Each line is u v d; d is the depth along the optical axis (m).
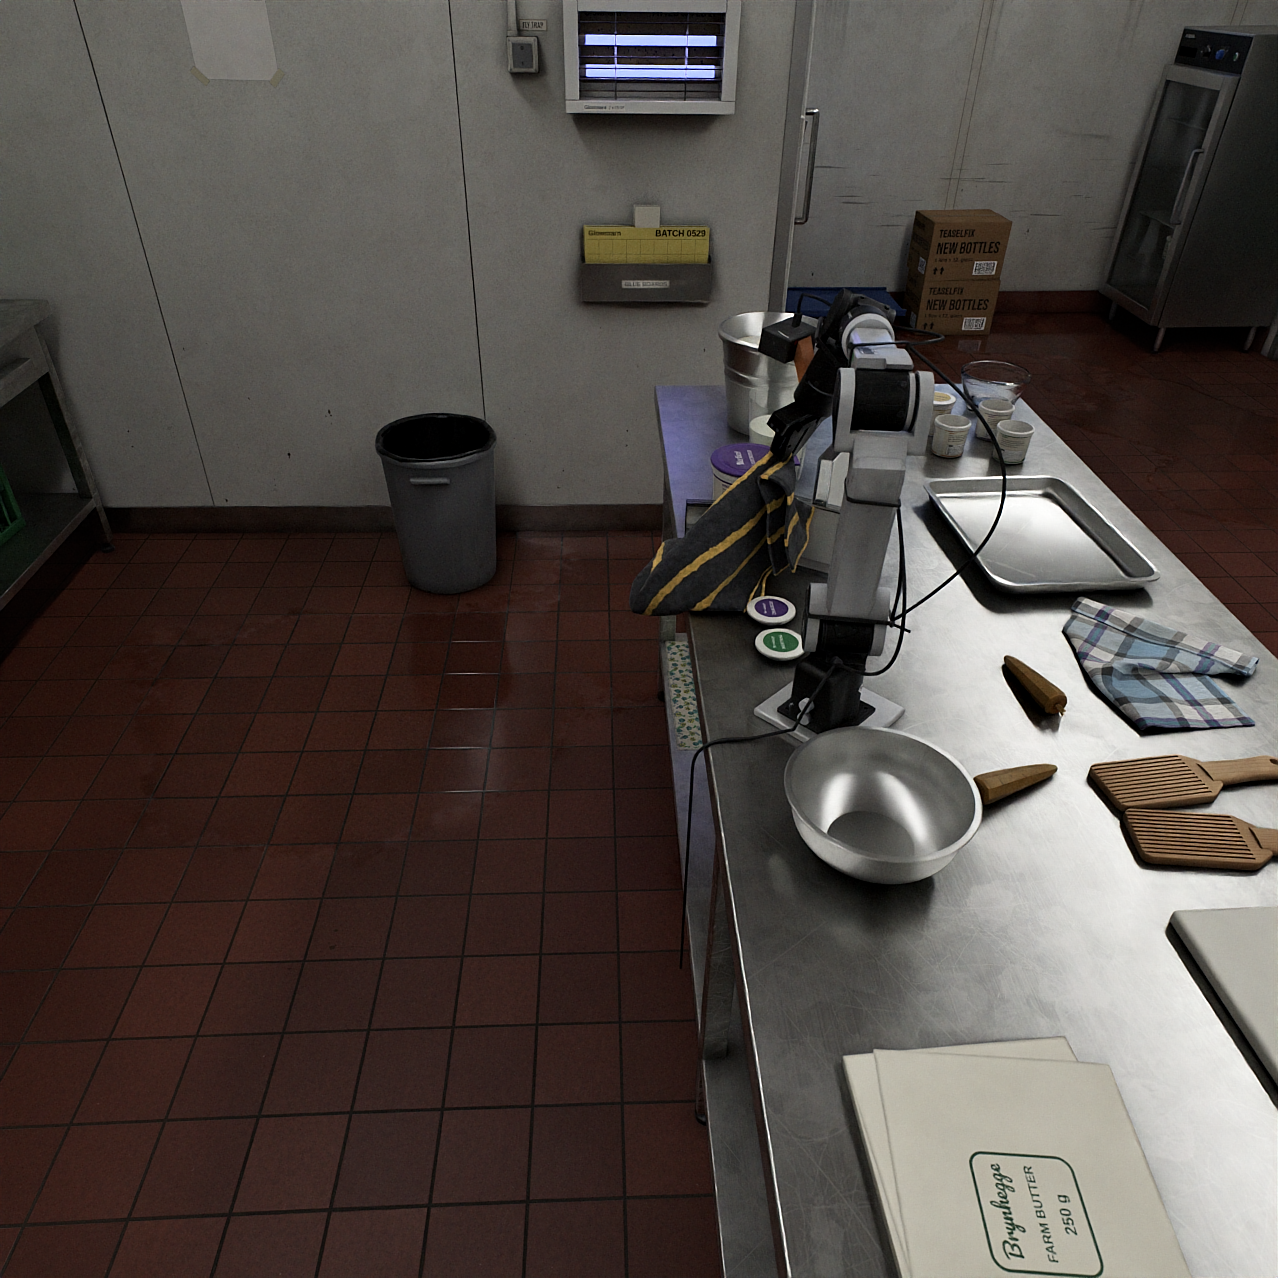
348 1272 1.485
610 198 2.783
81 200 2.740
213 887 2.083
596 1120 1.677
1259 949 0.926
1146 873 1.024
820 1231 0.734
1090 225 5.278
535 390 3.099
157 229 2.789
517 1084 1.728
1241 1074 0.843
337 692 2.634
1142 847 1.038
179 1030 1.810
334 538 3.325
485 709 2.581
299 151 2.687
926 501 1.719
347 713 2.561
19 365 2.667
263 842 2.189
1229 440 4.081
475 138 2.684
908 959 0.931
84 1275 1.483
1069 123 4.990
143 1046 1.784
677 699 2.304
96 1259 1.500
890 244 5.290
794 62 2.608
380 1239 1.522
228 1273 1.484
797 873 1.017
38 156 2.675
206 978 1.900
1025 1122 0.794
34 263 2.831
